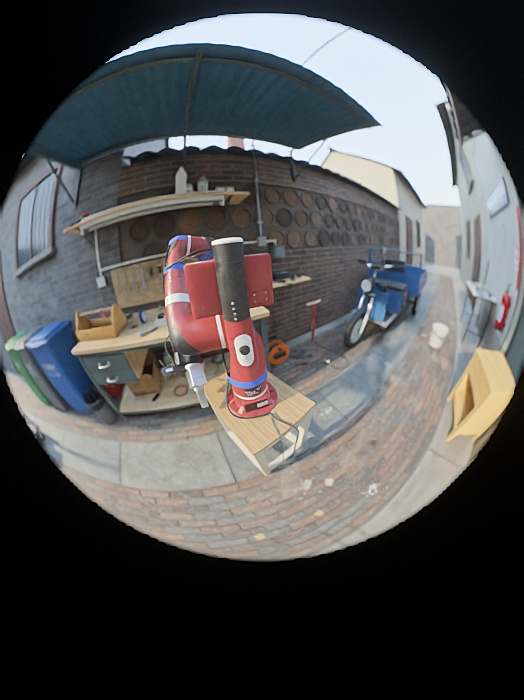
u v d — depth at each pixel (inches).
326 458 21.24
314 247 73.98
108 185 29.72
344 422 30.77
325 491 11.71
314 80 11.81
